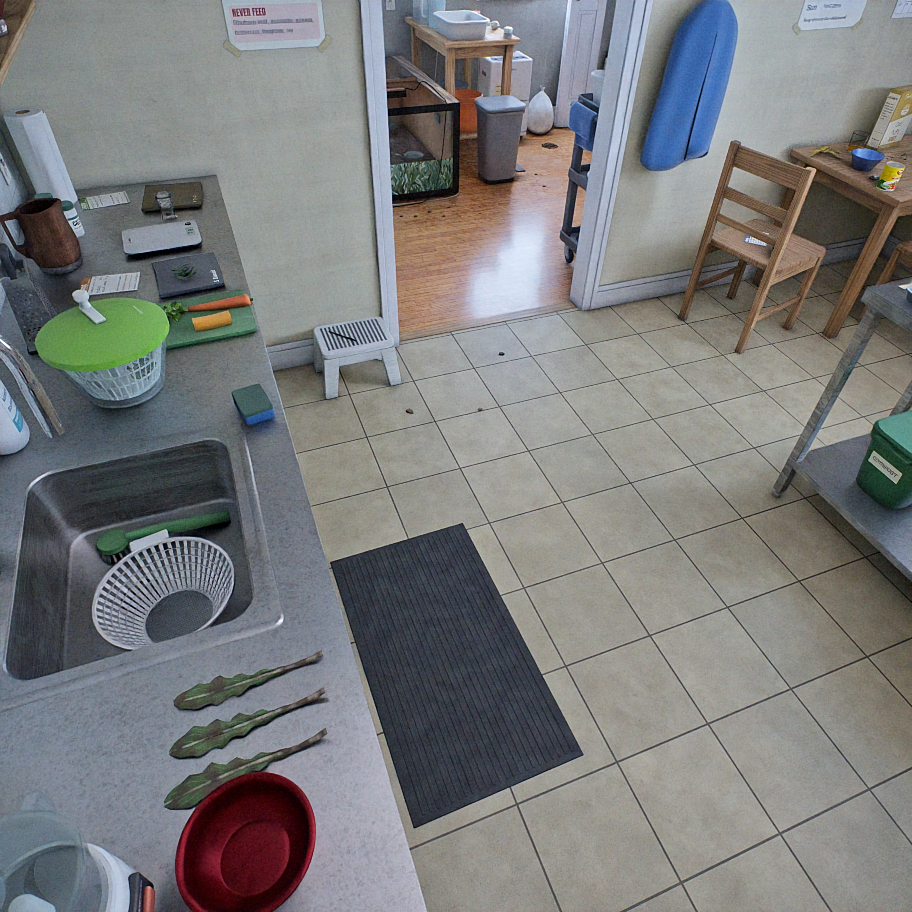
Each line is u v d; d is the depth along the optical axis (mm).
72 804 837
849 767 1781
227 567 1317
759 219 3313
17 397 1425
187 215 2114
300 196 2548
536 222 4260
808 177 2610
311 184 2533
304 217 2608
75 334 1308
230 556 1337
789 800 1715
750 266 3714
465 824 1653
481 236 4089
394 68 5004
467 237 4073
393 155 4783
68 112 2101
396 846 812
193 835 778
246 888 774
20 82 2007
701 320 3436
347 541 2303
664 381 3038
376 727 1827
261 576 1098
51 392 1440
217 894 761
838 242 3874
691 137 2883
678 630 2078
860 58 3069
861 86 3178
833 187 3131
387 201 2679
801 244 3116
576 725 1846
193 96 2197
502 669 1959
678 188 3185
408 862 800
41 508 1260
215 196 2228
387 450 2648
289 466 1293
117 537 1313
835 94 3154
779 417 2868
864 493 2266
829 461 2380
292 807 821
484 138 4506
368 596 2136
